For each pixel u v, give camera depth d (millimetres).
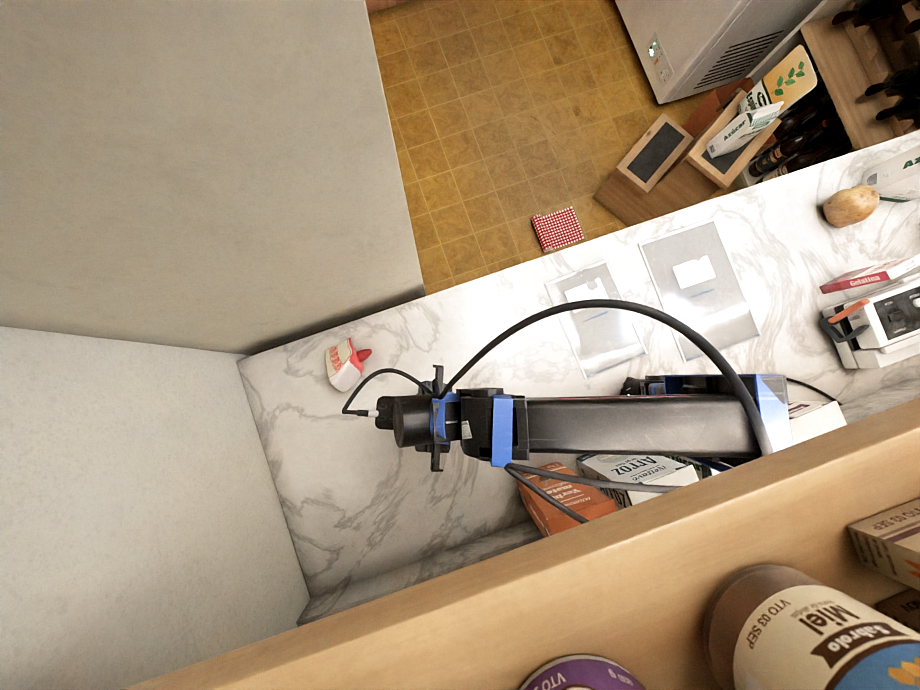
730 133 1020
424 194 1591
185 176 214
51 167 178
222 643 413
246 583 484
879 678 87
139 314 369
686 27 1334
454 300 649
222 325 485
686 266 650
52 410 321
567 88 1626
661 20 1424
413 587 156
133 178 202
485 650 134
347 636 138
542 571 137
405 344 644
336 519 624
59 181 188
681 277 649
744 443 227
